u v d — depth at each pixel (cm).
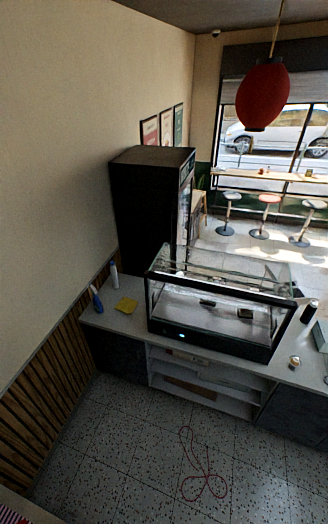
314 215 471.8
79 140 166.2
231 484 193.1
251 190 494.8
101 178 201.5
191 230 372.6
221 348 172.4
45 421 189.9
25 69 119.3
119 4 181.2
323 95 365.2
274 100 147.3
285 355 173.8
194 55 389.5
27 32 117.4
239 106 157.9
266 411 192.1
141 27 217.1
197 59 391.1
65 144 154.2
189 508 183.8
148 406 237.9
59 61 137.8
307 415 176.0
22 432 166.9
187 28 308.8
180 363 202.1
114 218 237.3
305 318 190.6
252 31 353.6
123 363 227.0
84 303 212.6
